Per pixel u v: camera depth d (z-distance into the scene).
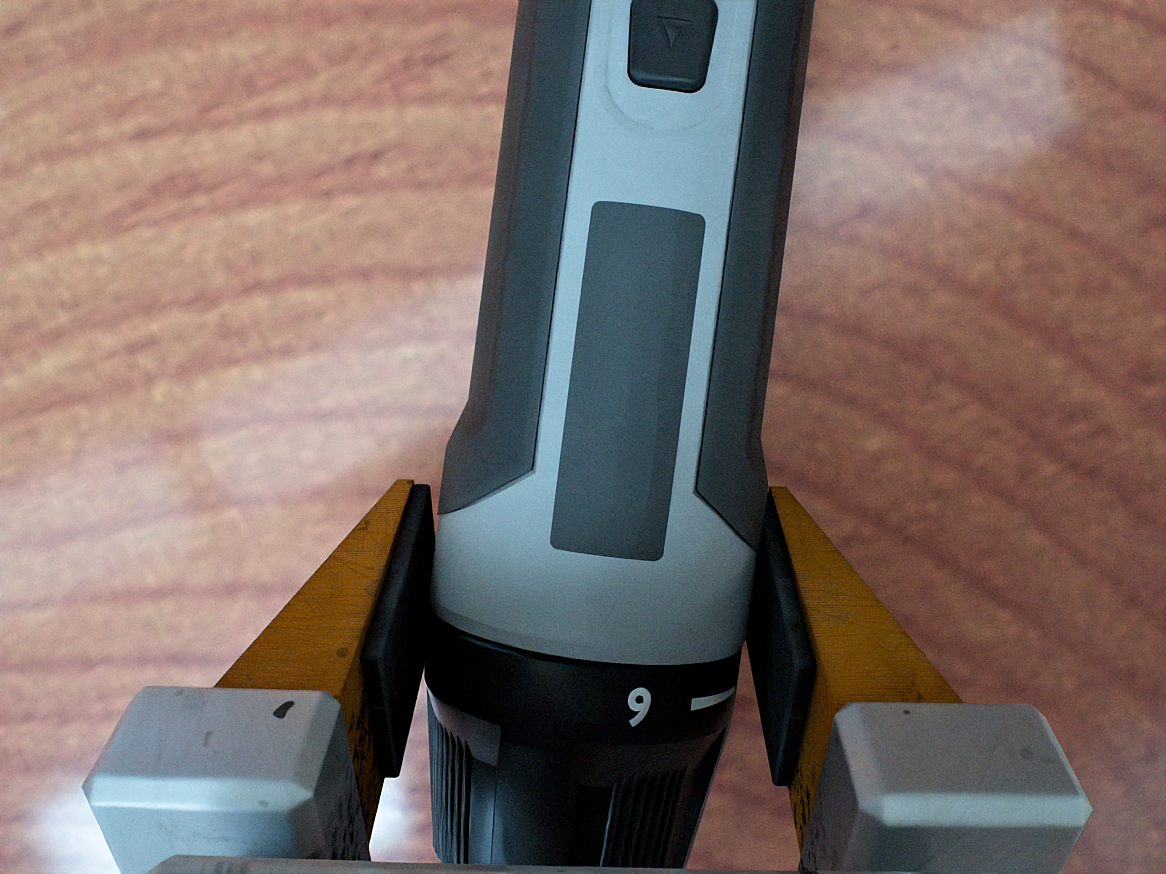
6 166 0.124
